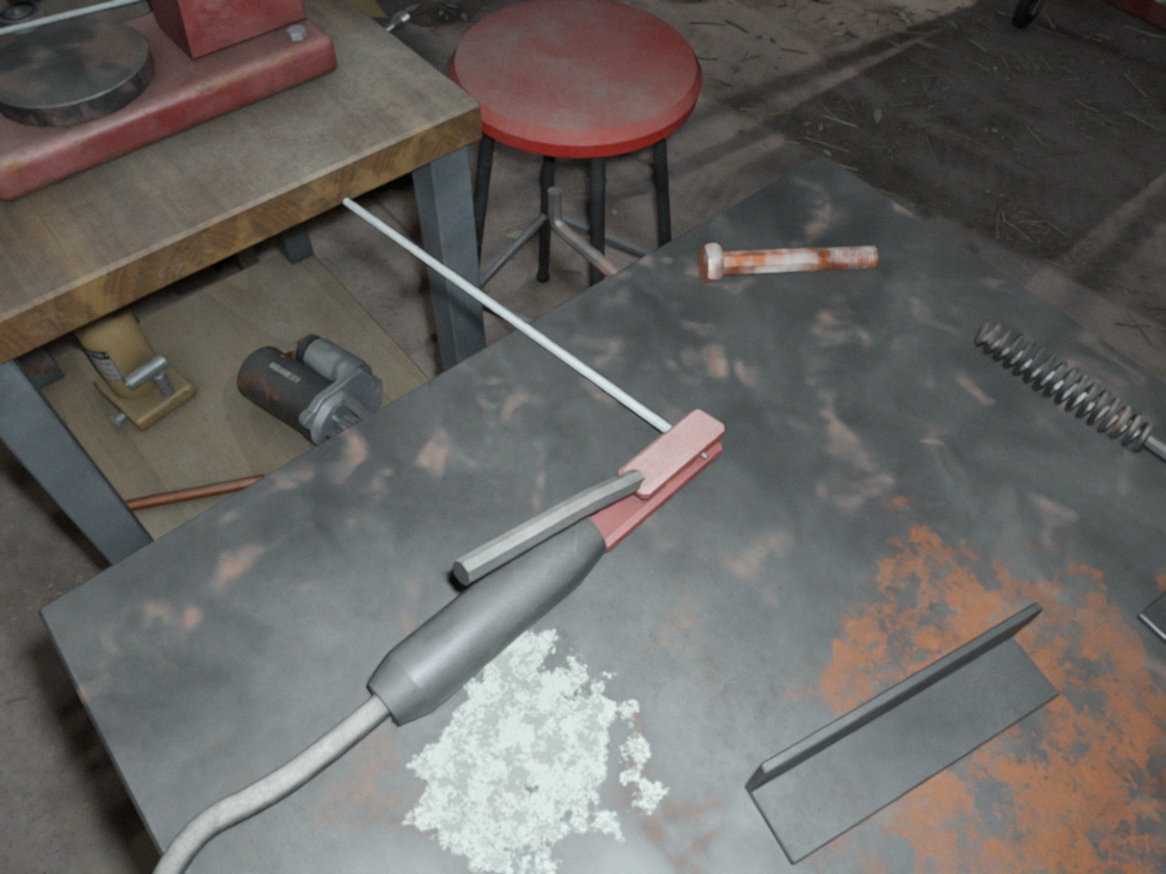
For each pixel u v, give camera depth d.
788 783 0.383
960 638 0.431
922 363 0.537
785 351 0.539
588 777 0.387
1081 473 0.491
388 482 0.475
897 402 0.518
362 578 0.441
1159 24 2.106
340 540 0.453
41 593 1.346
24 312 0.576
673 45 1.183
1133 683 0.419
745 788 0.384
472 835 0.371
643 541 0.458
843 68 2.282
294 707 0.401
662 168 1.345
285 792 0.362
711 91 2.198
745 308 0.560
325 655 0.416
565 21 1.212
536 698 0.407
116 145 0.655
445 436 0.494
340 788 0.381
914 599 0.442
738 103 2.171
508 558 0.383
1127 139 2.138
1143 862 0.371
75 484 0.715
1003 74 2.294
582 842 0.371
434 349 1.664
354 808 0.376
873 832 0.376
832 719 0.405
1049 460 0.496
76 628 0.420
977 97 2.224
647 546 0.456
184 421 1.159
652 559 0.452
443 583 0.441
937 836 0.376
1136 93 2.266
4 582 1.354
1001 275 0.586
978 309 0.566
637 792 0.384
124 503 0.795
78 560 1.381
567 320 0.549
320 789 0.380
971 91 2.239
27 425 0.647
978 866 0.369
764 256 0.563
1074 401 0.502
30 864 1.119
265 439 1.145
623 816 0.378
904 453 0.496
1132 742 0.402
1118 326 1.755
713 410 0.511
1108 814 0.382
